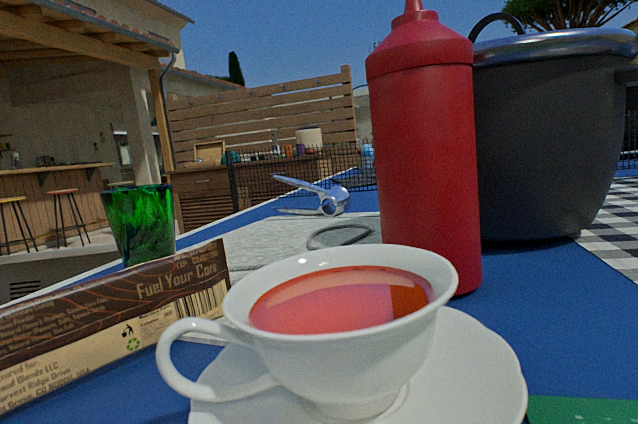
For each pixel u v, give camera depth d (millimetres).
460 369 186
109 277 247
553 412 169
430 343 163
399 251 211
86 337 234
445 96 273
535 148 351
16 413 217
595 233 432
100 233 6230
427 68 270
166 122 6641
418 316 137
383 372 146
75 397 227
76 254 1539
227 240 608
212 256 299
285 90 3700
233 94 3833
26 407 222
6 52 6504
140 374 244
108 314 244
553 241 423
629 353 208
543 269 344
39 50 6340
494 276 341
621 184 726
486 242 449
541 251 394
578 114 346
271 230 648
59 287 463
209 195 3536
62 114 8503
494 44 335
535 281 319
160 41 6129
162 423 195
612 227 448
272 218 773
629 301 266
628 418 161
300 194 1207
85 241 5611
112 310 246
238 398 172
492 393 162
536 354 217
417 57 268
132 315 254
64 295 228
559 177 359
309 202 989
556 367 203
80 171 5986
